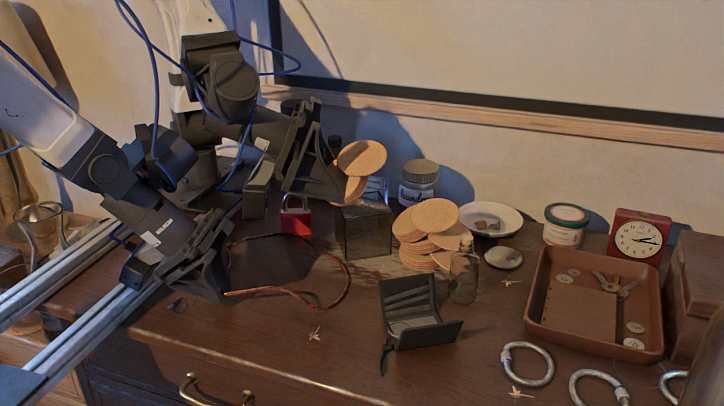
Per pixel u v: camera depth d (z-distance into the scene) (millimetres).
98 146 603
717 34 774
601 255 835
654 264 857
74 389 1076
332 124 1077
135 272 739
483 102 934
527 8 846
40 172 1460
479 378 662
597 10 813
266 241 933
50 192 1481
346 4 946
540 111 906
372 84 992
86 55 1226
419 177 937
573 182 955
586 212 903
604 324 713
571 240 893
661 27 794
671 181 896
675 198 906
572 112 889
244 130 729
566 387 649
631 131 862
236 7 1042
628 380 658
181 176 707
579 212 906
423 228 809
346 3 945
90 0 1157
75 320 785
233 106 669
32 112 553
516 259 866
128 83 1218
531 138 947
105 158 608
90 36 1199
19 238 1307
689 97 820
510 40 875
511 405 627
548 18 842
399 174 1072
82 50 1224
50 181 1461
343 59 992
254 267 867
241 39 763
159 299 800
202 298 801
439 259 843
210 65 693
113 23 1161
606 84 853
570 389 645
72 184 1435
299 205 1043
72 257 842
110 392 880
